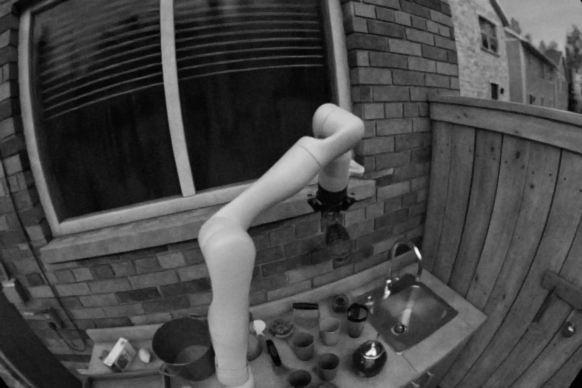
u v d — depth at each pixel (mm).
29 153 627
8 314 687
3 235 579
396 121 1051
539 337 537
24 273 659
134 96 1652
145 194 1900
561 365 378
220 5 1644
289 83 2035
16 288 606
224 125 1970
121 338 819
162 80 1696
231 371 501
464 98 861
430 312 1054
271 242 1018
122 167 1772
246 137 2056
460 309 921
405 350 803
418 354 768
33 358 800
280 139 2154
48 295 724
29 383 777
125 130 1702
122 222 858
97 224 820
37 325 718
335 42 930
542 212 597
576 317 383
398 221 1228
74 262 752
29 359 782
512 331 692
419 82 1039
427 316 1073
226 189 970
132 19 1435
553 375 397
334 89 1026
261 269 1049
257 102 2000
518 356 621
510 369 644
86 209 1545
